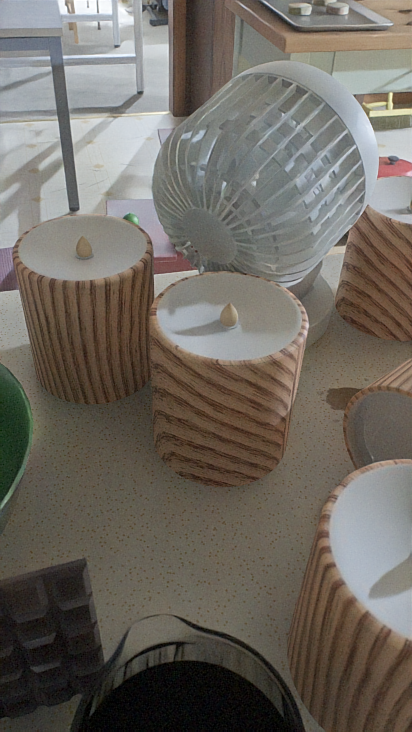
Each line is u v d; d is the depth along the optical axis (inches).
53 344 17.26
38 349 17.89
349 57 62.56
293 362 14.43
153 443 17.57
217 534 15.37
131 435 17.77
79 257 17.21
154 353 14.87
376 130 136.36
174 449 16.15
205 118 15.84
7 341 20.78
